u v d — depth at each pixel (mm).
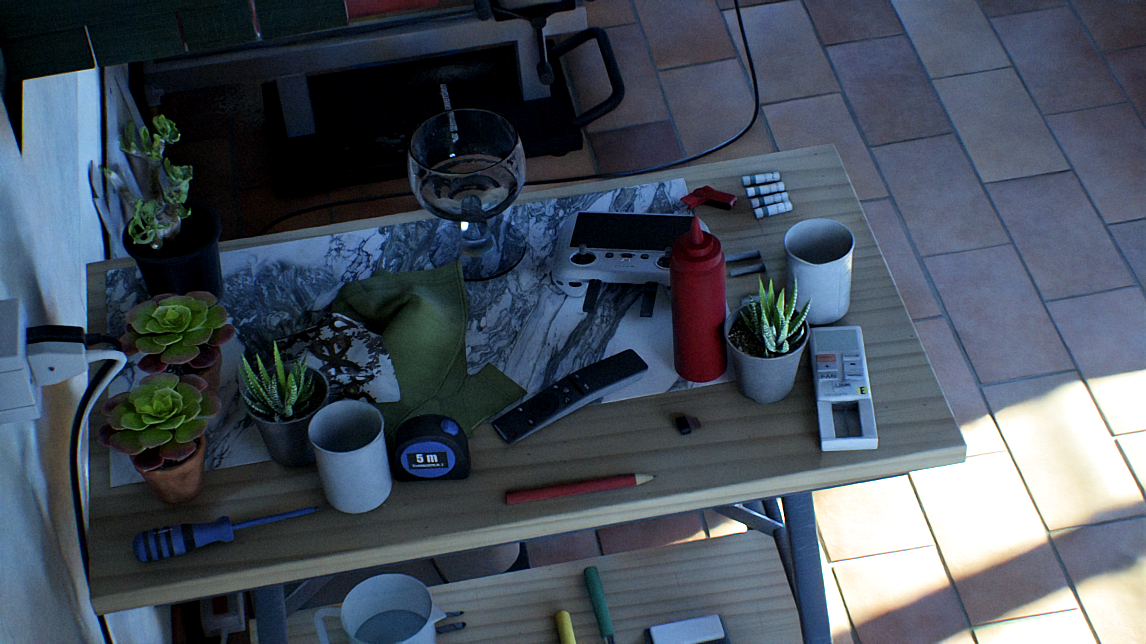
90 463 2164
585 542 3088
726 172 2440
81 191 2763
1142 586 2968
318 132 3765
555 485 2091
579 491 2087
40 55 2307
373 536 2066
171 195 2219
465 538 2068
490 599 2730
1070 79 3817
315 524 2082
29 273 2267
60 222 2546
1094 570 2994
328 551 2056
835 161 2442
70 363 1906
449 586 2750
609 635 2654
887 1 4031
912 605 2967
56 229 2505
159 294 2292
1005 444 3183
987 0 4011
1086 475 3124
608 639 2650
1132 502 3081
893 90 3828
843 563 3034
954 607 2960
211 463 2150
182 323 2154
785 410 2155
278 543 2068
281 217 3666
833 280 2194
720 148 3734
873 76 3862
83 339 1920
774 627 2668
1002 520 3070
